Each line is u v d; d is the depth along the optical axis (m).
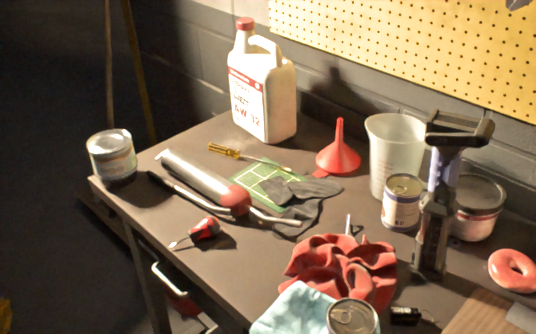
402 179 1.059
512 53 0.948
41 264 2.257
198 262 1.022
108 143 1.201
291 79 1.278
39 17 4.942
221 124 1.453
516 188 1.069
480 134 0.722
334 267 0.924
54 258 2.284
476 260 0.993
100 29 4.604
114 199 1.198
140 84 2.225
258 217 1.124
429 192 0.845
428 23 1.050
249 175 1.245
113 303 2.062
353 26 1.197
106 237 2.380
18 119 3.327
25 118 3.334
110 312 2.026
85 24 4.727
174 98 2.057
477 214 0.978
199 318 1.734
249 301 0.937
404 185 1.043
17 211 2.563
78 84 3.709
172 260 1.067
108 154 1.169
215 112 1.868
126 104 3.430
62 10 5.083
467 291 0.933
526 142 1.026
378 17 1.134
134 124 3.211
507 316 0.877
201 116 1.957
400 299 0.925
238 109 1.397
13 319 2.019
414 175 1.059
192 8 1.692
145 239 1.239
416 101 1.183
